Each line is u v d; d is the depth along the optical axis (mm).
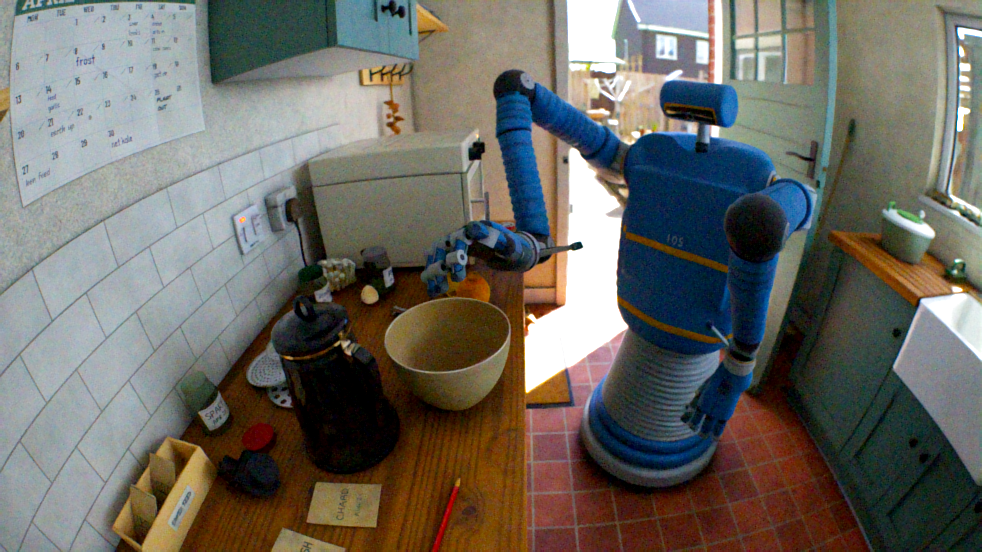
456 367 631
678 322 1068
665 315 1089
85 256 292
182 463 405
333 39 519
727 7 1525
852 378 1081
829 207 1652
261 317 751
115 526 230
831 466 1166
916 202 1055
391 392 594
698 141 956
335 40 520
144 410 386
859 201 1482
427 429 526
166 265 467
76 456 227
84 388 272
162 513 281
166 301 466
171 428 440
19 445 127
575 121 1005
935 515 487
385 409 488
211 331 581
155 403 414
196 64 473
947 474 500
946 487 486
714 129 2047
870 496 834
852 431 1026
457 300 617
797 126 1222
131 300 386
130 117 349
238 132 646
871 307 998
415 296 866
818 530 946
